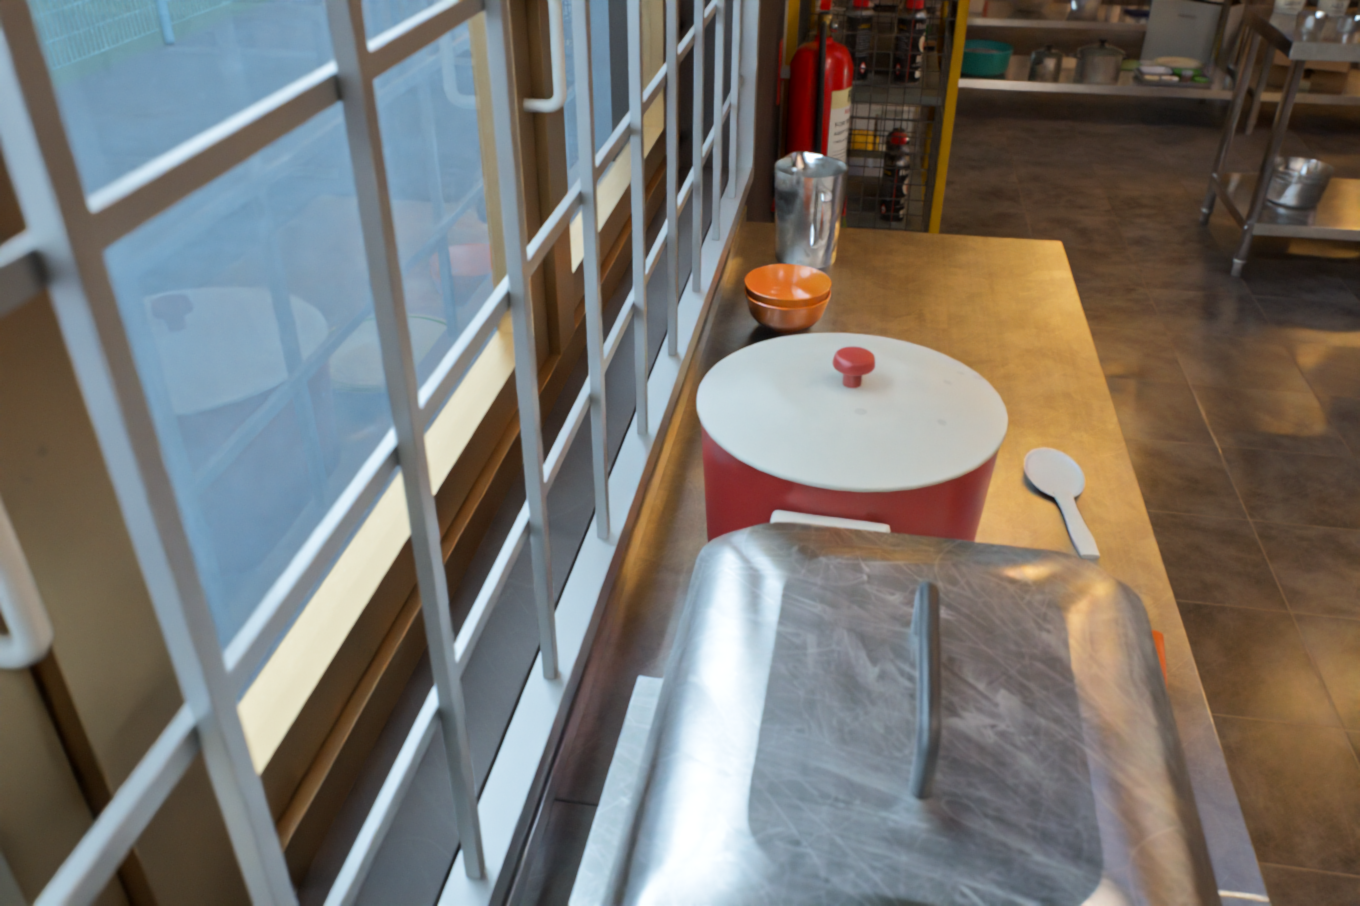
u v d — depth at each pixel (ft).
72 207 0.901
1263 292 12.451
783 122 9.097
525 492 3.394
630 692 3.271
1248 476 9.320
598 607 3.003
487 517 3.214
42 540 1.404
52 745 1.517
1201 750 3.086
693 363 4.814
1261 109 18.700
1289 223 12.443
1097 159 16.433
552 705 2.652
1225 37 18.861
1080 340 5.208
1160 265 13.092
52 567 1.427
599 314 2.832
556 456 2.688
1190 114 18.441
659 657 3.397
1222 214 14.517
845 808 1.776
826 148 8.438
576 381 3.985
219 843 1.901
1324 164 12.904
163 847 1.735
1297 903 5.885
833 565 2.301
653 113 5.604
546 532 2.507
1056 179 15.674
